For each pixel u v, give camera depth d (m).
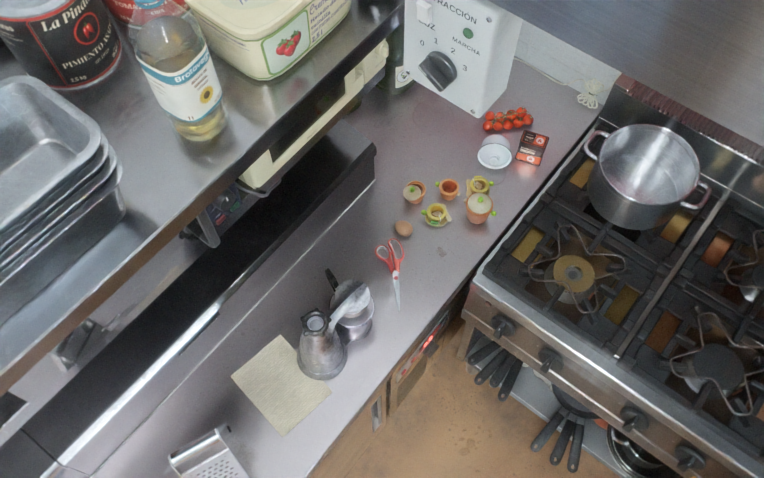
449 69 0.762
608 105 1.899
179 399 1.679
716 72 0.555
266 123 1.076
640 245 1.807
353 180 1.847
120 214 0.981
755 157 1.731
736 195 1.842
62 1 0.985
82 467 1.539
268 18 1.017
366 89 1.570
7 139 0.925
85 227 0.930
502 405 2.479
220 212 1.325
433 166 1.993
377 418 2.193
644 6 0.553
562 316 1.704
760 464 1.570
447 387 2.509
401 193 1.951
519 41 2.140
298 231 1.723
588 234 1.827
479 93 0.772
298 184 1.744
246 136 1.064
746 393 1.680
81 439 1.464
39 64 1.056
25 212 0.826
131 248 0.974
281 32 1.042
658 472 2.130
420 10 0.724
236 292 1.634
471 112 0.806
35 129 0.947
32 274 0.902
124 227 0.990
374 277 1.828
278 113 1.085
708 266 1.778
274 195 1.726
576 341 1.703
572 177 1.929
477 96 0.778
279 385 1.690
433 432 2.435
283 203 1.719
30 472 1.431
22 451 1.445
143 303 1.322
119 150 1.052
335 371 1.691
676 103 1.795
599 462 2.389
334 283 1.697
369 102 2.103
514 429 2.440
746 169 1.757
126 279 0.995
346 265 1.845
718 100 0.572
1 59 1.134
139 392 1.530
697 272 1.770
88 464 1.553
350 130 1.822
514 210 1.923
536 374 2.334
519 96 2.111
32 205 0.828
